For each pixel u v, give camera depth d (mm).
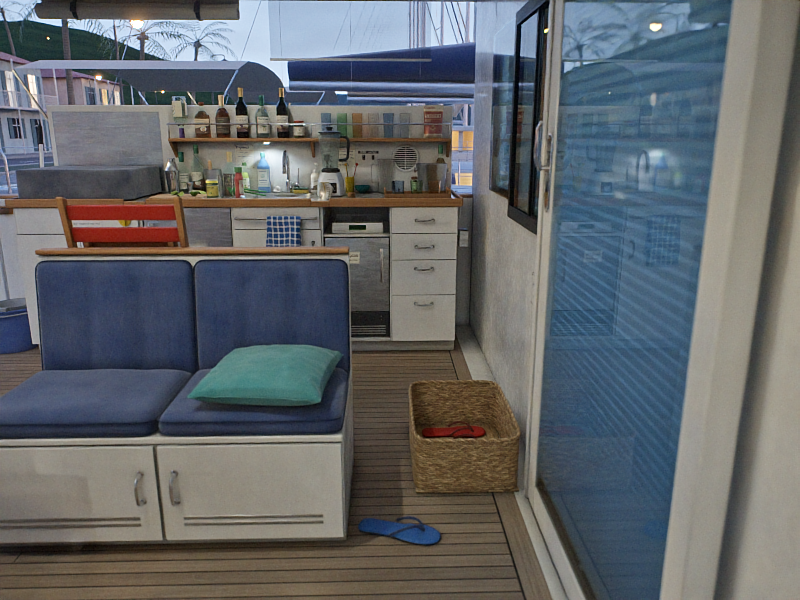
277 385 1842
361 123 3831
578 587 1661
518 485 2337
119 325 2221
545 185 1936
